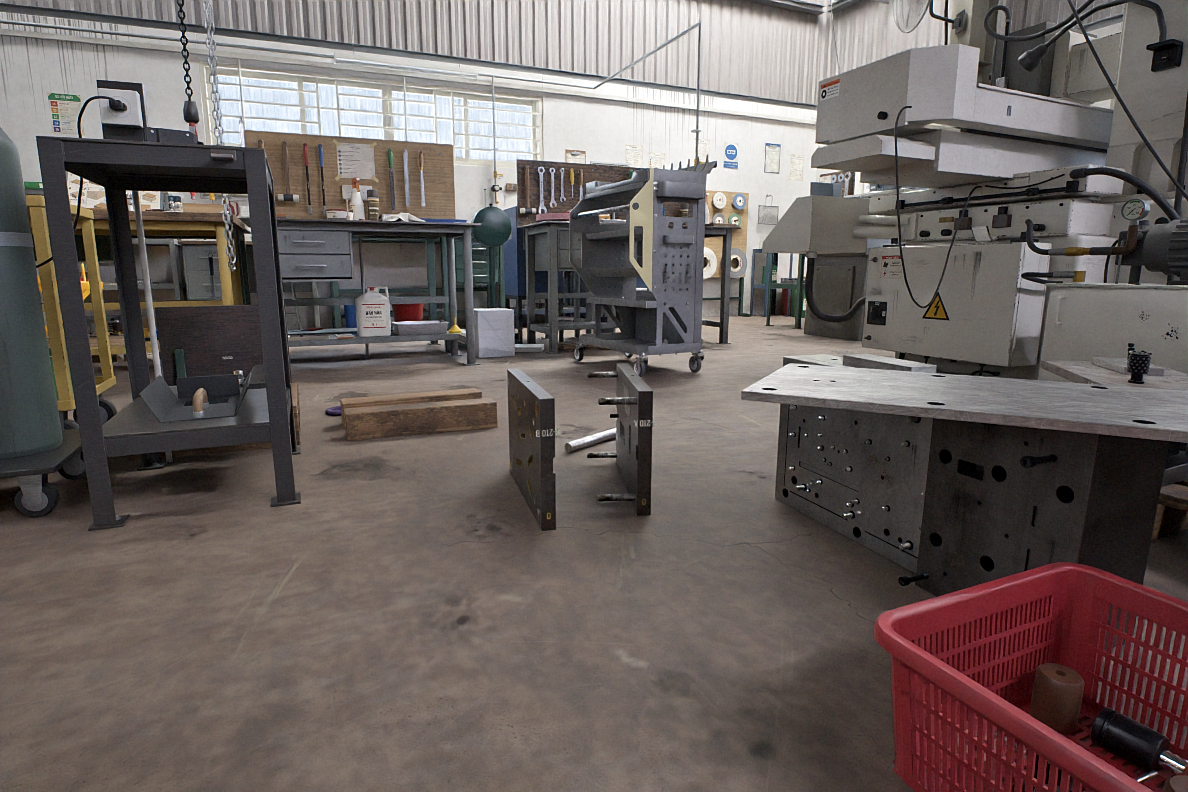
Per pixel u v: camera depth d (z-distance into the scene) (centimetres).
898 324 315.9
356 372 346.1
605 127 666.8
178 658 89.7
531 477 142.5
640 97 676.6
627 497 144.8
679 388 298.1
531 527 136.7
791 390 97.8
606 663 89.1
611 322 472.5
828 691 82.9
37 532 132.9
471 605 104.7
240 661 89.2
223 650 91.7
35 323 144.9
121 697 81.2
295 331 403.7
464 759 71.3
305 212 371.5
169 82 509.9
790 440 146.9
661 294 322.9
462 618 100.6
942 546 105.0
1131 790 45.1
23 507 139.6
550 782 68.1
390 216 346.4
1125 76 263.1
